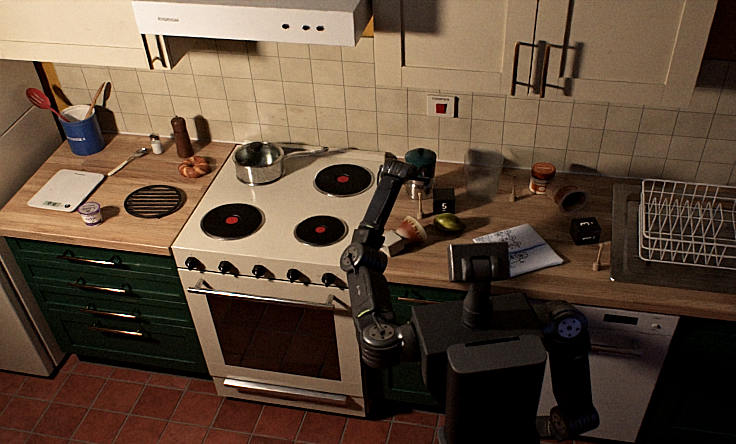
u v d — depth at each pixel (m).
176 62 2.458
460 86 2.271
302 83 2.750
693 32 2.020
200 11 2.106
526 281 2.387
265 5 2.070
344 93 2.744
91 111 2.933
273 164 2.744
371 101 2.745
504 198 2.691
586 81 2.179
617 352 2.429
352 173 2.811
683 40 2.040
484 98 2.646
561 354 2.002
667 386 2.606
